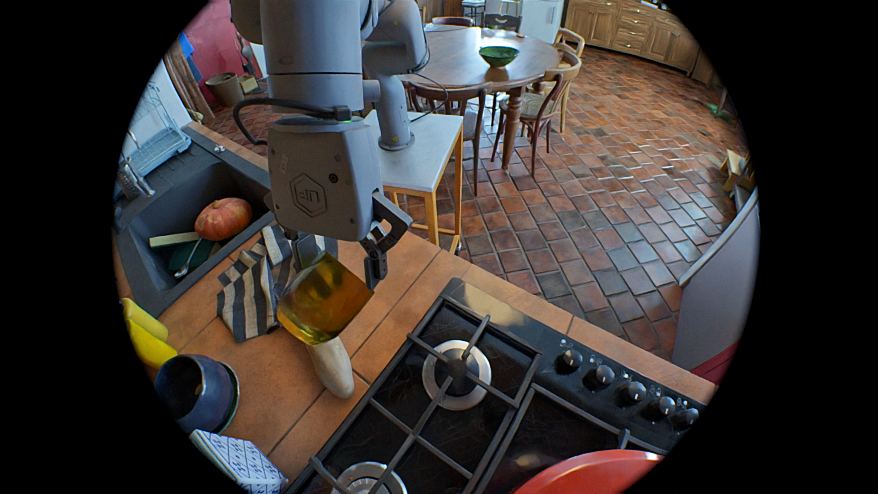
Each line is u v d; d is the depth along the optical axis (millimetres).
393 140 880
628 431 337
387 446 380
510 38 2093
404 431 378
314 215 248
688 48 3289
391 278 578
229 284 573
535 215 1851
